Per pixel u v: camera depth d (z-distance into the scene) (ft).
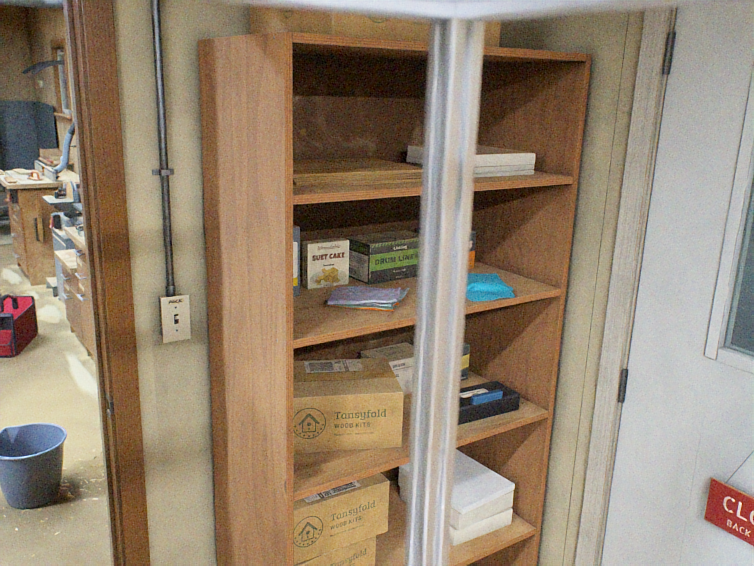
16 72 27.023
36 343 15.750
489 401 6.282
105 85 5.071
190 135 5.543
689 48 5.057
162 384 5.923
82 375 14.119
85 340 14.744
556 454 6.652
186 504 6.336
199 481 6.353
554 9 1.415
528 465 6.810
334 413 5.584
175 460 6.166
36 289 19.682
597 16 5.657
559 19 5.975
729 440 5.185
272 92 4.402
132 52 5.159
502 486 6.788
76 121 5.226
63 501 9.960
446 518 2.080
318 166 5.288
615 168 5.696
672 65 5.181
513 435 6.934
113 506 6.118
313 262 5.890
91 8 4.902
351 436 5.663
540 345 6.471
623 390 5.888
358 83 6.167
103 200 5.256
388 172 5.165
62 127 24.144
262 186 4.702
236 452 5.776
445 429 2.000
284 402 4.853
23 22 26.757
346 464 5.484
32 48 26.914
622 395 5.898
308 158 6.072
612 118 5.660
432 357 1.905
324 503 5.577
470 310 5.614
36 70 21.947
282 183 4.448
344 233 6.467
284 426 4.904
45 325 16.890
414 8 1.594
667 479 5.673
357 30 4.563
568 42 5.927
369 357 6.649
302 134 5.985
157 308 5.737
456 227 1.846
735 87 4.819
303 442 5.602
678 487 5.598
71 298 15.339
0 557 8.783
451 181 1.777
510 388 6.559
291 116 4.336
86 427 12.063
